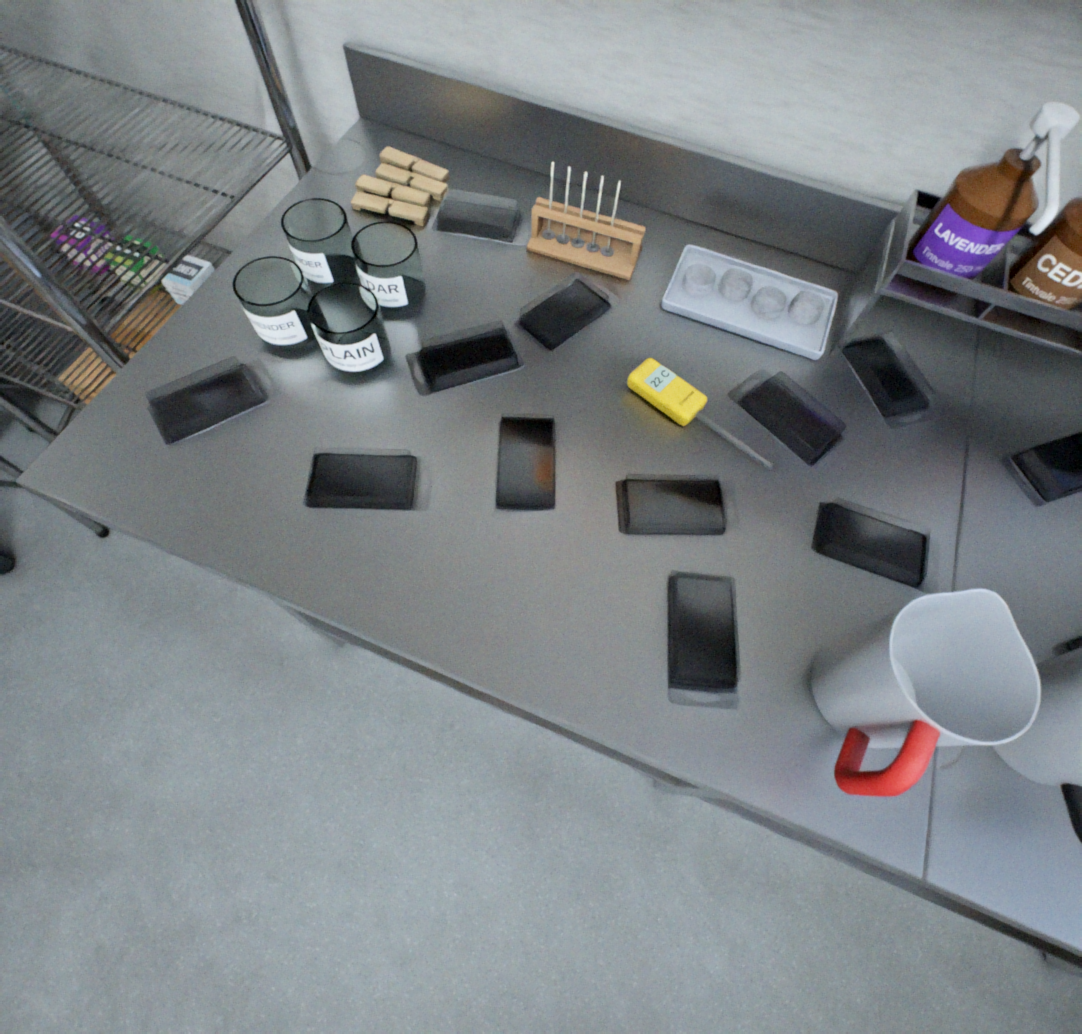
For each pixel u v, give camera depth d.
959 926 1.211
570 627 0.528
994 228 0.522
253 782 1.262
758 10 0.574
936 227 0.554
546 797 1.277
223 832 1.219
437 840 1.232
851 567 0.568
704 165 0.704
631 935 1.177
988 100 0.564
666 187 0.745
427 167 0.775
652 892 1.210
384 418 0.616
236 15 0.793
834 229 0.708
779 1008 1.137
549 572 0.550
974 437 0.642
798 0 0.556
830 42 0.573
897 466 0.621
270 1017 1.095
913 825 0.472
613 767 1.309
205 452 0.588
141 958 1.123
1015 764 0.485
